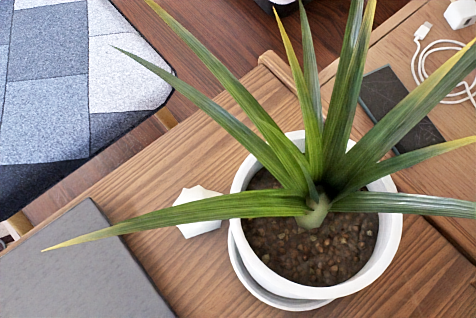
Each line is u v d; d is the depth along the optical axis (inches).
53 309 14.98
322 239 12.57
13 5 34.16
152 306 15.05
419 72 25.40
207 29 55.58
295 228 12.79
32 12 33.75
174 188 17.85
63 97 30.67
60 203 46.49
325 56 54.24
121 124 30.54
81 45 32.47
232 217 9.94
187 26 55.71
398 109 7.93
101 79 31.19
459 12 25.84
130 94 30.79
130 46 32.18
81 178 47.59
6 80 31.45
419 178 23.00
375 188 12.98
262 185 13.25
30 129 29.62
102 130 29.95
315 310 16.12
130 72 31.36
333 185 10.90
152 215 7.65
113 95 30.69
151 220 9.32
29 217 45.87
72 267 15.52
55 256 15.66
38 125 29.74
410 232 17.30
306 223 12.18
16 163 28.71
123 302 15.09
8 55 32.19
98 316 14.91
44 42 32.60
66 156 29.23
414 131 23.63
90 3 33.68
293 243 12.64
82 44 32.50
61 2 33.95
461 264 16.85
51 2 34.04
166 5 56.92
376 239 12.84
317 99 11.50
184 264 16.68
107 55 32.01
